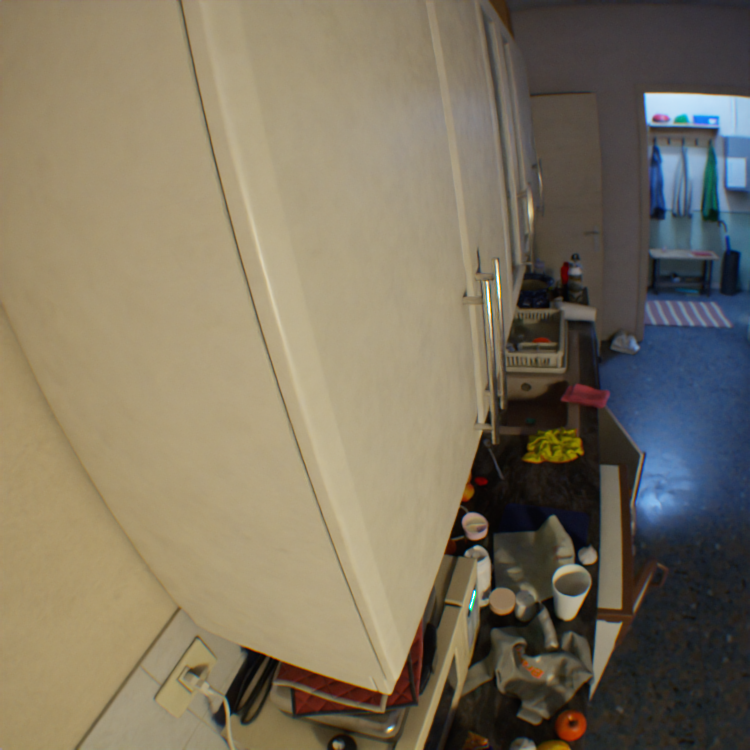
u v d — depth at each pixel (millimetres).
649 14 2415
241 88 198
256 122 210
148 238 250
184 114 200
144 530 476
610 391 3202
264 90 211
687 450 2495
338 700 565
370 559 364
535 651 883
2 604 350
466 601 787
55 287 311
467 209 657
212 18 174
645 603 1737
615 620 983
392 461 399
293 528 346
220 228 228
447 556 871
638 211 3228
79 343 334
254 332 256
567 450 1433
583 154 3037
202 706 609
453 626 727
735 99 3379
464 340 647
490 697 828
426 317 477
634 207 3225
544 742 696
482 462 1510
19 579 374
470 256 677
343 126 293
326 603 397
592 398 1673
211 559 441
